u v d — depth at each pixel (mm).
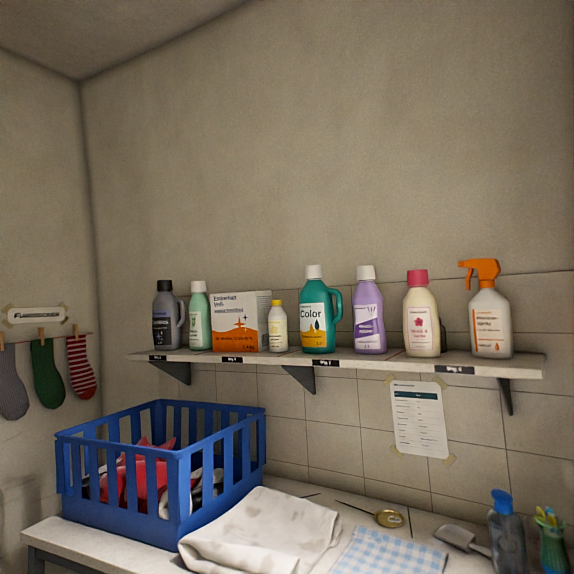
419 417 1215
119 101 1850
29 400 1724
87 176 1975
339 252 1338
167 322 1540
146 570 1044
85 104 1962
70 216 1895
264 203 1485
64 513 1322
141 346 1831
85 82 1954
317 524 1104
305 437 1413
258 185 1496
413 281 1056
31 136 1793
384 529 1129
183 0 1482
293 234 1426
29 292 1739
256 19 1480
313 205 1383
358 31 1293
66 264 1865
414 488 1231
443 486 1190
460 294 1150
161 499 1125
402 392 1238
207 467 1163
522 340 1081
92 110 1940
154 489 1121
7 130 1723
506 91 1097
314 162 1378
